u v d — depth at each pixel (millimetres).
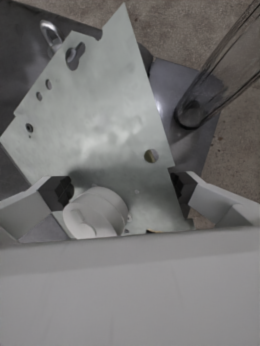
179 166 245
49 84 201
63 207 62
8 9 213
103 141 57
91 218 57
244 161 1290
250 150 1298
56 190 56
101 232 59
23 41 206
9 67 200
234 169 1292
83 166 69
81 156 67
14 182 182
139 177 59
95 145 60
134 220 73
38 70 202
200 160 244
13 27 209
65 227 112
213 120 247
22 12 213
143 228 73
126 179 62
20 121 72
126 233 82
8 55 203
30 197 51
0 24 209
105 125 53
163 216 64
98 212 53
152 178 56
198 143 246
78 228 66
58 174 81
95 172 68
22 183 182
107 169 64
